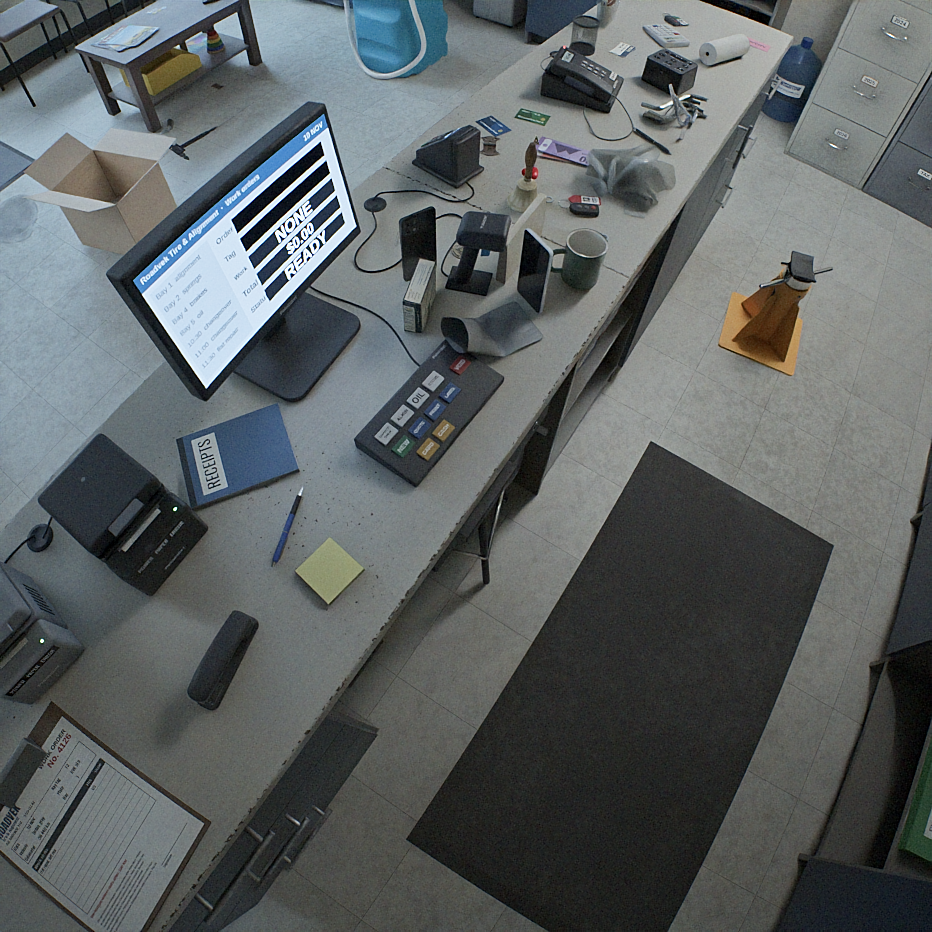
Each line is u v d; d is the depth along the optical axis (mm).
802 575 1901
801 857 1476
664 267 1805
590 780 1597
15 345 2284
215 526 954
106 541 800
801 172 2988
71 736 779
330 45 3460
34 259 2529
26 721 786
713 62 1696
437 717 1686
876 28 2313
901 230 2813
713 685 1729
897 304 2544
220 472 989
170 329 810
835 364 2352
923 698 1610
